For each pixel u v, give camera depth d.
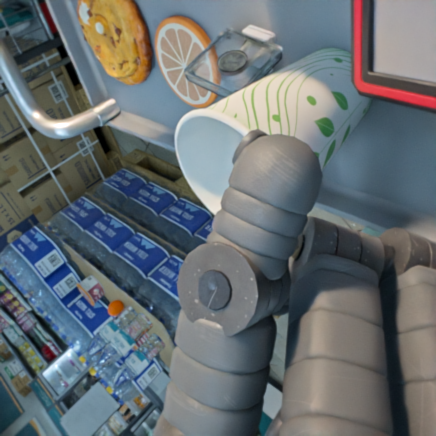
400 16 0.150
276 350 3.092
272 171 0.064
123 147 2.730
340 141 0.219
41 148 2.375
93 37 0.385
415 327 0.073
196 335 0.069
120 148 2.778
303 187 0.064
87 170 2.676
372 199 0.289
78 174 2.637
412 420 0.064
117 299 1.991
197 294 0.070
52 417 6.062
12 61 0.439
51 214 2.590
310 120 0.194
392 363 0.073
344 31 0.227
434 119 0.222
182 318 0.073
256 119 0.181
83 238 2.209
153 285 1.857
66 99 2.389
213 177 0.244
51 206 2.568
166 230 2.199
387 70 0.166
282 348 2.976
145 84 0.411
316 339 0.066
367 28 0.162
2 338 7.876
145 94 0.423
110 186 2.362
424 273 0.079
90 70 0.463
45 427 6.787
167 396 0.075
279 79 0.207
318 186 0.067
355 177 0.289
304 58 0.233
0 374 7.745
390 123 0.243
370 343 0.066
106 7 0.346
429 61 0.147
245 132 0.172
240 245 0.067
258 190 0.065
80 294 2.326
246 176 0.066
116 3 0.338
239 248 0.067
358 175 0.286
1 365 7.914
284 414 0.064
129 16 0.340
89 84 0.469
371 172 0.276
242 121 0.178
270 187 0.064
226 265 0.067
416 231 0.263
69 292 2.266
